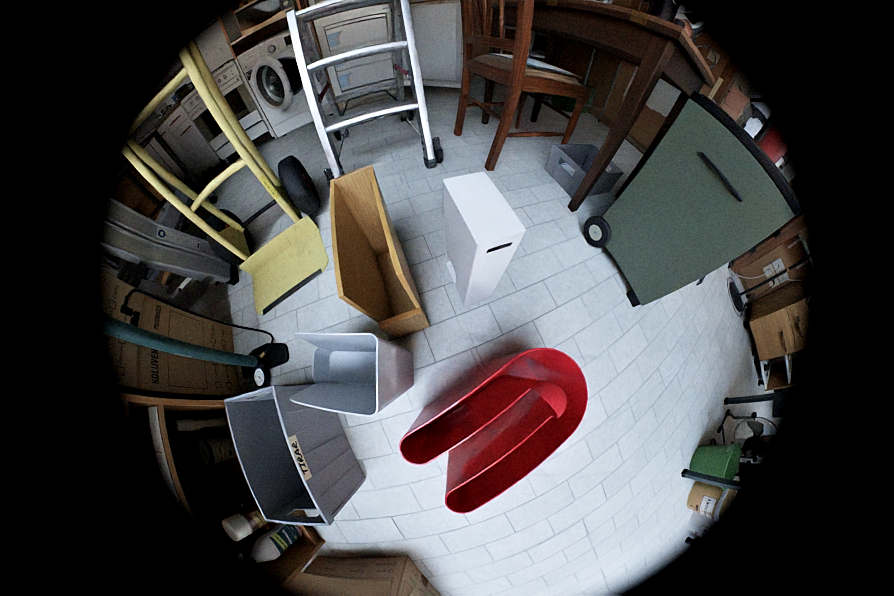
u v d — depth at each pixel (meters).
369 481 0.350
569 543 0.232
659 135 0.446
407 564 0.201
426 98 1.284
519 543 0.257
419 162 0.847
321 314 0.544
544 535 0.263
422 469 0.378
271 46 0.465
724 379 0.393
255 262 0.564
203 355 0.239
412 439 0.300
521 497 0.336
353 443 0.396
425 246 0.649
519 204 0.741
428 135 0.680
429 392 0.469
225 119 0.206
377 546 0.242
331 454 0.304
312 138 1.047
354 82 1.079
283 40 0.484
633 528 0.201
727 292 0.598
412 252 0.638
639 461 0.337
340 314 0.547
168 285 0.366
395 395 0.282
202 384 0.266
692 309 0.559
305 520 0.152
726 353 0.447
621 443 0.378
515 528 0.287
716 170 0.176
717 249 0.237
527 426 0.275
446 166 0.833
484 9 0.303
